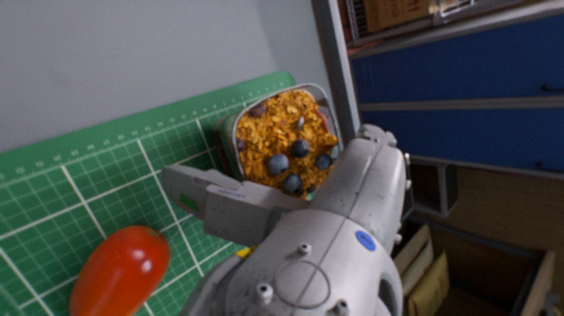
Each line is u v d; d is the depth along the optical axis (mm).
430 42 1086
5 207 164
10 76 160
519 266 1664
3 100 160
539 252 1536
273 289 59
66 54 174
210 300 63
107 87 190
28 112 167
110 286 164
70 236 186
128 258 169
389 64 1265
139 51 199
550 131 916
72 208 184
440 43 1058
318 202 111
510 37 889
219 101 239
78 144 182
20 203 168
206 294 65
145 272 173
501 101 986
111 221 200
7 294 170
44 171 173
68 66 176
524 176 1350
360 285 68
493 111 1020
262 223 126
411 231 2252
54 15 169
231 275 72
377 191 112
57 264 183
